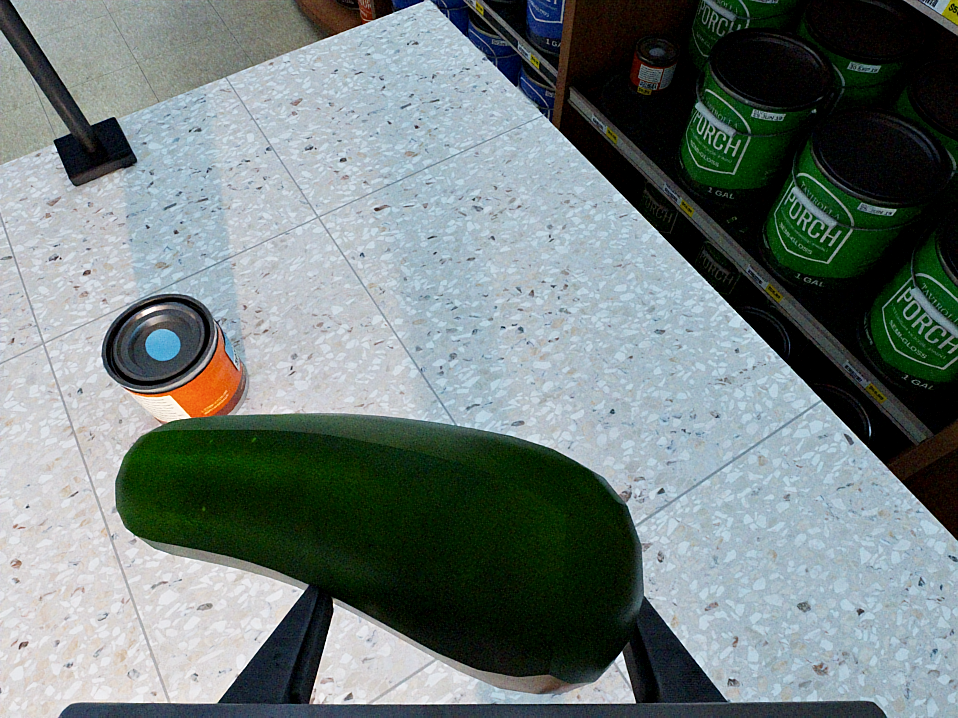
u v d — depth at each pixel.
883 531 0.437
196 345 0.430
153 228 0.571
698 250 1.410
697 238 1.506
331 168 0.603
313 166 0.604
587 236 0.561
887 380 0.866
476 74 0.664
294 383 0.496
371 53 0.682
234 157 0.611
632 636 0.116
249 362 0.505
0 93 1.968
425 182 0.593
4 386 0.497
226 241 0.563
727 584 0.422
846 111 0.848
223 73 1.996
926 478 1.019
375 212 0.577
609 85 1.153
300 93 0.653
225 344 0.452
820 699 0.389
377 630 0.411
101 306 0.532
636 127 1.102
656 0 1.106
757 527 0.439
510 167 0.601
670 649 0.120
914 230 0.959
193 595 0.422
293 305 0.530
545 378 0.495
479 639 0.106
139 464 0.171
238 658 0.403
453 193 0.586
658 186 1.071
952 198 0.898
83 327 0.522
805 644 0.404
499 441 0.126
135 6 2.169
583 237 0.561
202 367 0.424
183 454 0.164
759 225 0.997
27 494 0.455
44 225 0.574
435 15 0.712
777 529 0.438
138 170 0.605
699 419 0.478
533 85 1.269
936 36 0.947
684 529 0.439
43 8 2.173
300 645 0.121
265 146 0.618
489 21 1.285
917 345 0.798
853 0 0.970
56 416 0.484
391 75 0.665
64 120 0.568
